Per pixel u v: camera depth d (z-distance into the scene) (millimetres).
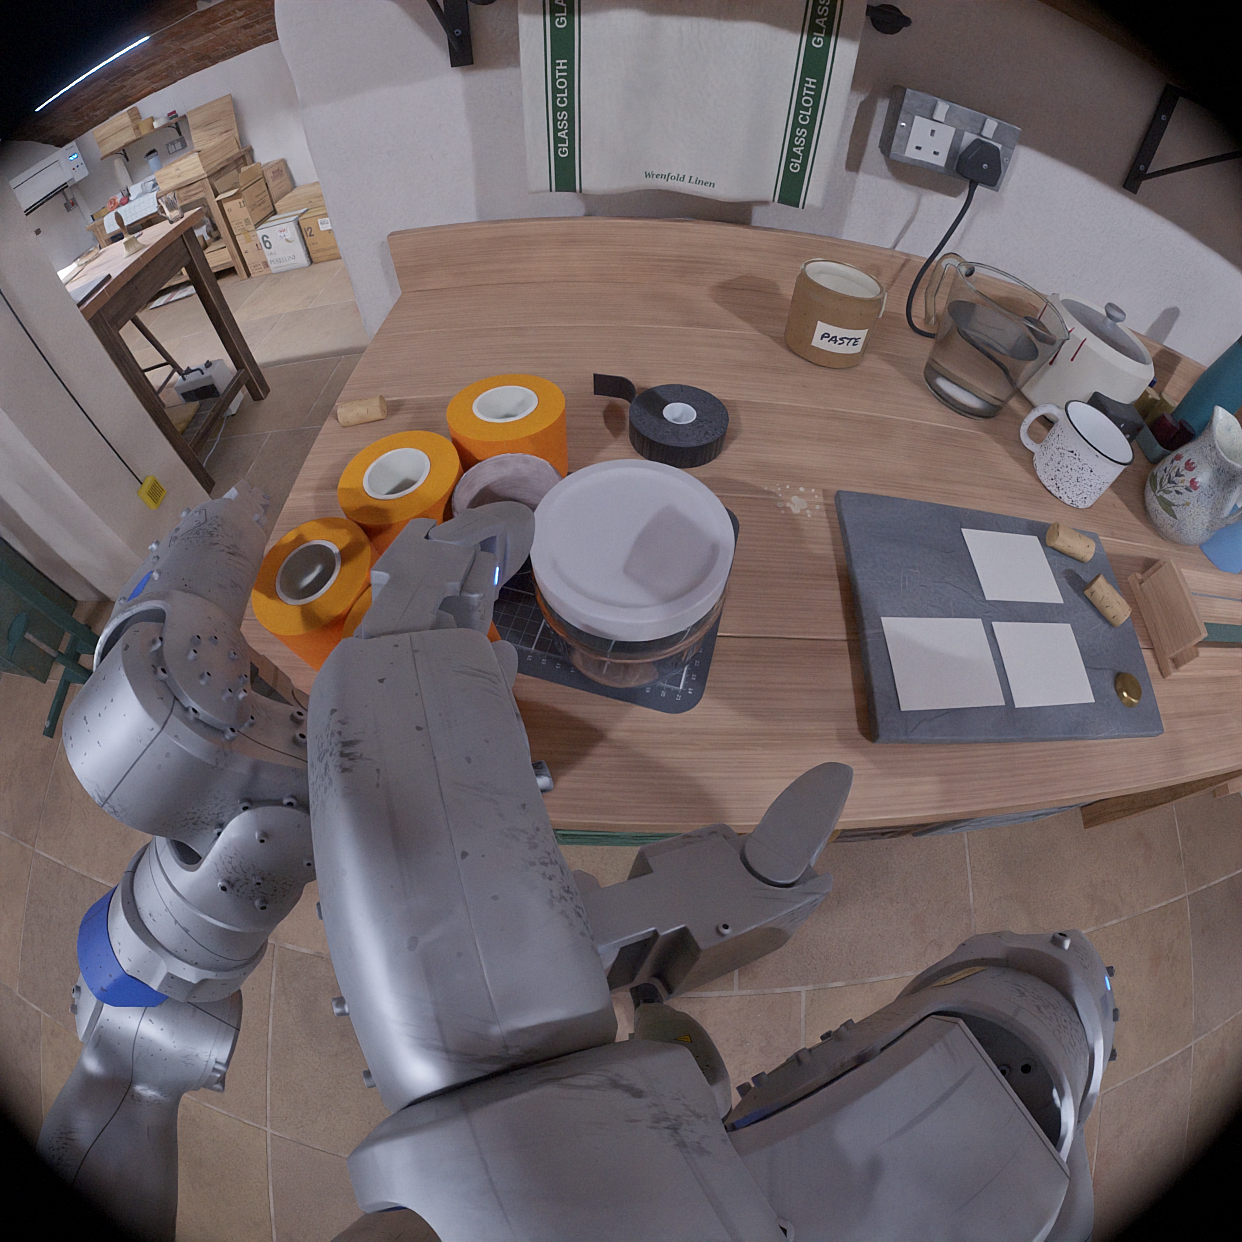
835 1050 68
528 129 388
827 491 433
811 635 368
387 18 307
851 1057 64
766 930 96
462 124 433
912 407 497
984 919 1023
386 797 69
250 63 1634
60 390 813
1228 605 366
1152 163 318
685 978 92
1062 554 396
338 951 61
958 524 406
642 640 264
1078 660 345
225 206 2095
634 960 102
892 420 484
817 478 440
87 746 102
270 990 932
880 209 498
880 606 366
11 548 1109
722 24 292
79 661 1306
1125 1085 736
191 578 160
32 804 1059
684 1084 54
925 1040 59
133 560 1201
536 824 76
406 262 562
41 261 630
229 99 1775
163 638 125
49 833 1027
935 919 1034
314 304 2280
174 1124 120
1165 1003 827
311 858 146
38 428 772
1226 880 965
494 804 74
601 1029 63
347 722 76
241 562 186
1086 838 1094
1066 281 516
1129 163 335
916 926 1030
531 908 68
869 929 1034
